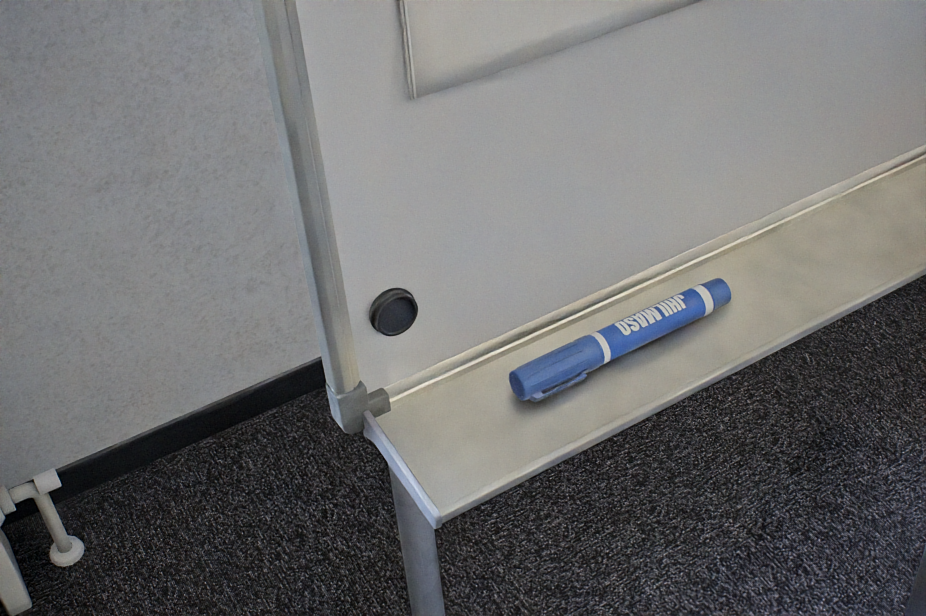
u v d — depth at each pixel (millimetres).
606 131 524
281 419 1558
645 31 504
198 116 1183
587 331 574
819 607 1368
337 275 476
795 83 581
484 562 1404
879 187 661
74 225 1187
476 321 543
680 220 588
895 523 1456
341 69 429
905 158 669
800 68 576
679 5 501
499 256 529
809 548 1427
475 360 552
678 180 570
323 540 1422
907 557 1421
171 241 1276
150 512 1446
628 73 512
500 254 528
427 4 429
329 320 486
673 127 548
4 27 1004
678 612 1360
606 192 546
